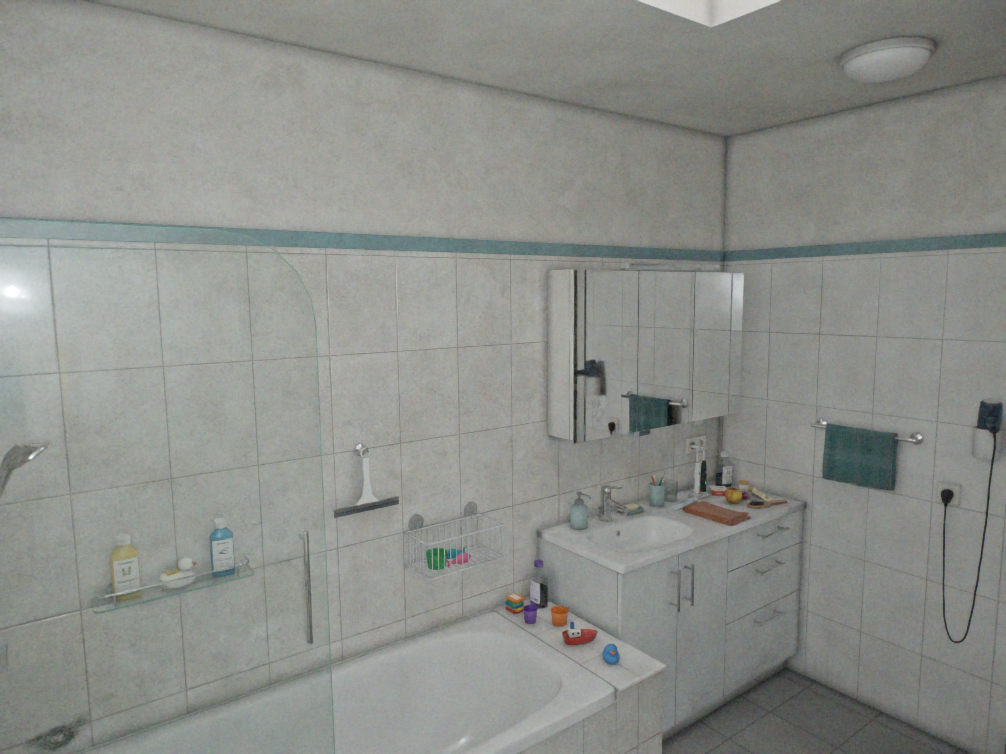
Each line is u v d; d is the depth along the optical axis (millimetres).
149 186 1872
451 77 2393
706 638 2793
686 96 2655
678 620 2670
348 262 2224
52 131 1730
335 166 2183
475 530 2631
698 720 2908
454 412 2524
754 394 3336
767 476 3313
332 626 2304
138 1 1751
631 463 3134
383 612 2418
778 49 2150
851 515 2990
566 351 2673
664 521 2957
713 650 2831
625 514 2836
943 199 2615
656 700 2295
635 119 2973
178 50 1885
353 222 2237
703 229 3318
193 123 1924
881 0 1794
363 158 2238
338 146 2183
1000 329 2485
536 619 2625
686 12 1896
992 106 2463
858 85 2534
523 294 2670
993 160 2473
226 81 1966
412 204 2360
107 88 1793
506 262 2606
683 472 3369
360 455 2303
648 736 2286
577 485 2939
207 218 1968
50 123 1726
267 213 2069
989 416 2451
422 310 2405
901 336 2764
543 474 2816
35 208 1723
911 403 2753
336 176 2188
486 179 2535
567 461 2891
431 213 2408
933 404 2687
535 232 2696
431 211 2407
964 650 2665
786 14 1879
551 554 2760
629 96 2647
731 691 2940
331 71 2148
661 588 2588
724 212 3405
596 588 2556
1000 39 2080
